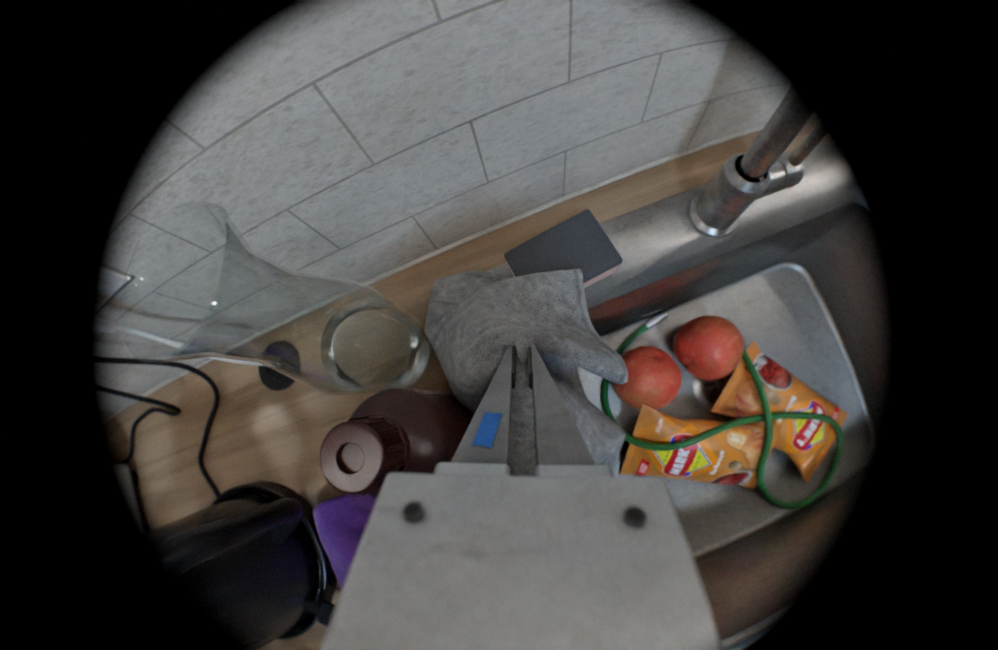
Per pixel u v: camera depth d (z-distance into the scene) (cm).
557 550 8.5
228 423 39.5
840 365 43.6
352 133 20.7
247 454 38.4
